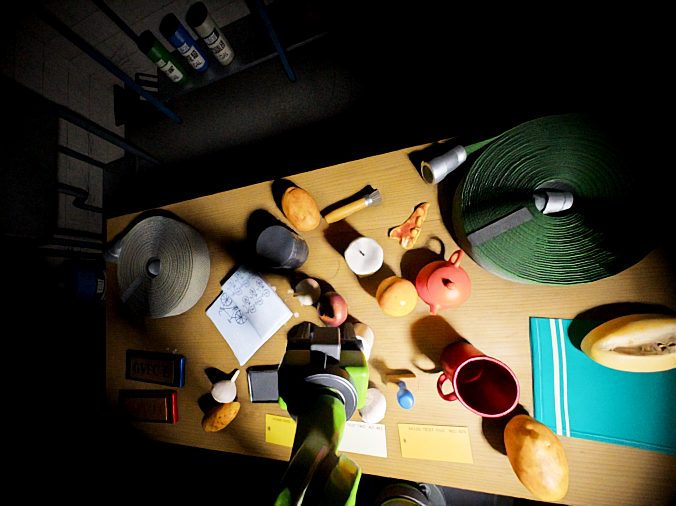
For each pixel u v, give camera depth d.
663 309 0.276
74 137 1.484
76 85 1.521
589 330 0.293
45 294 1.289
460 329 0.338
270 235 0.351
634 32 0.922
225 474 1.351
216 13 1.305
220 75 1.311
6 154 0.931
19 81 1.269
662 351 0.237
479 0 1.098
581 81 0.963
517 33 1.043
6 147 0.933
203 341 0.472
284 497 0.090
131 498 1.364
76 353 1.287
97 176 1.588
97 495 1.173
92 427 1.314
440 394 0.292
